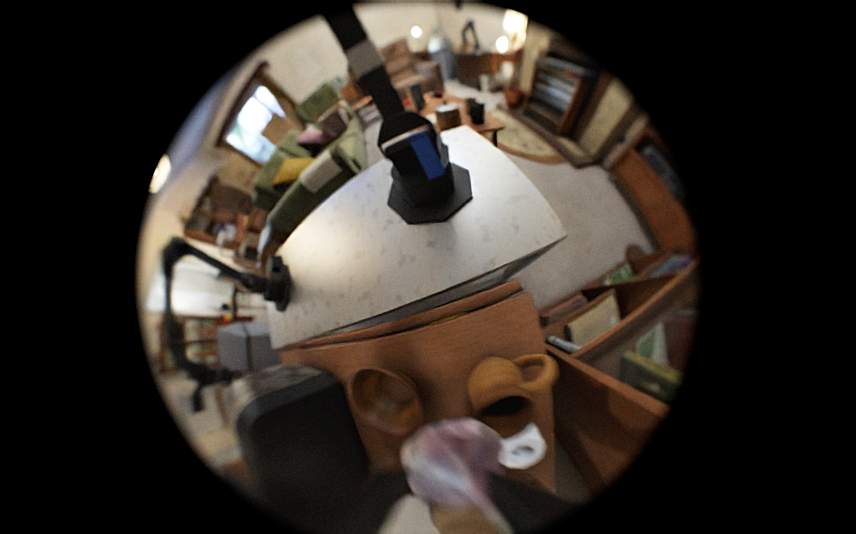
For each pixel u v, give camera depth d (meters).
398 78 1.014
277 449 0.063
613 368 0.118
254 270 1.295
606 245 0.538
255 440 0.050
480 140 0.300
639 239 0.405
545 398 0.113
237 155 0.490
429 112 0.650
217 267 0.226
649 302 0.103
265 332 0.834
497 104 0.928
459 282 0.267
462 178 0.288
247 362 0.613
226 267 0.250
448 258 0.280
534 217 0.235
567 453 0.110
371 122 1.682
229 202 0.592
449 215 0.285
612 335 0.132
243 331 0.666
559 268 0.667
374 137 1.479
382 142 0.178
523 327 0.144
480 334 0.159
